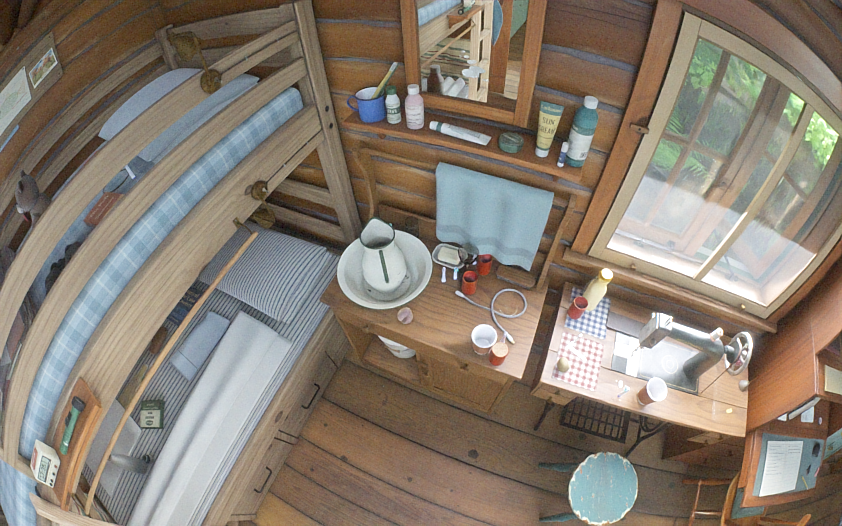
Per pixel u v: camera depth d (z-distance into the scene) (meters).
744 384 0.907
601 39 0.635
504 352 1.033
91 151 0.968
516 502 1.393
